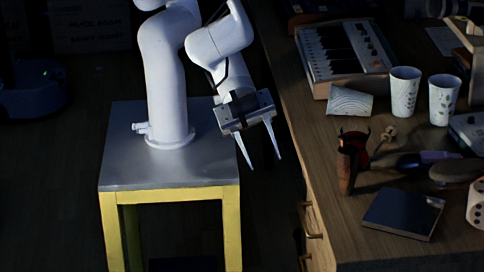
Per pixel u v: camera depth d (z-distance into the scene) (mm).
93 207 3111
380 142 1953
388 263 1614
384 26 2575
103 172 1933
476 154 1863
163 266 2392
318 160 1926
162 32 1880
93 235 2959
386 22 2632
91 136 3576
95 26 4269
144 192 1898
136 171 1932
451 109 2023
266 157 3263
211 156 1981
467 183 1756
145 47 1906
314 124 2074
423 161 1894
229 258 2002
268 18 2689
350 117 2100
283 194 3150
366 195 1796
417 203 1736
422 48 2452
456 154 1897
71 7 4201
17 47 4330
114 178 1909
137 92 3928
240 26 1670
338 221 1717
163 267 2388
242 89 1703
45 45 4442
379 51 2286
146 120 2145
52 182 3269
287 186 3196
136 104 2224
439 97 2003
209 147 2018
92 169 3344
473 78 2094
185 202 3122
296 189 3177
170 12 1928
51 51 4371
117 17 4262
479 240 1648
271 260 2808
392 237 1665
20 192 3213
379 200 1750
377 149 1927
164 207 3098
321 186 1832
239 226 1957
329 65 2259
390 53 2272
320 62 2277
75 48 4311
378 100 2176
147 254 2856
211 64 1714
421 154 1897
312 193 1818
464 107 2129
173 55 1913
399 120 2080
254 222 2999
